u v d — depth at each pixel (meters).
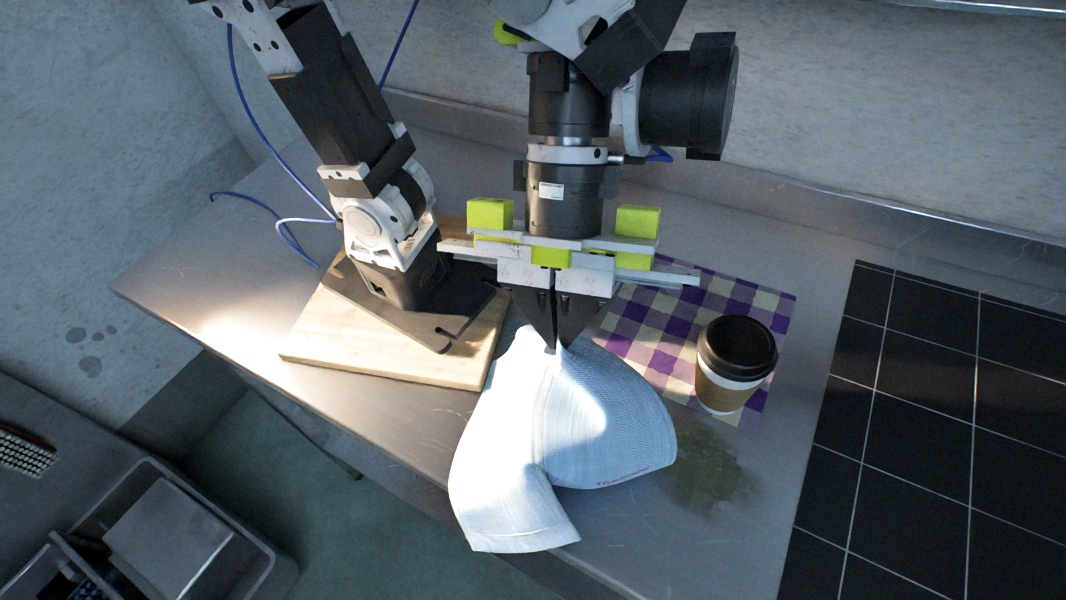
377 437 0.527
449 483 0.487
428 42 0.757
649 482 0.470
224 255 0.731
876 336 0.538
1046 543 0.406
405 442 0.521
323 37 0.400
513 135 0.789
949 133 0.506
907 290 0.570
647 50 0.263
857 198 0.587
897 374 0.509
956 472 0.446
